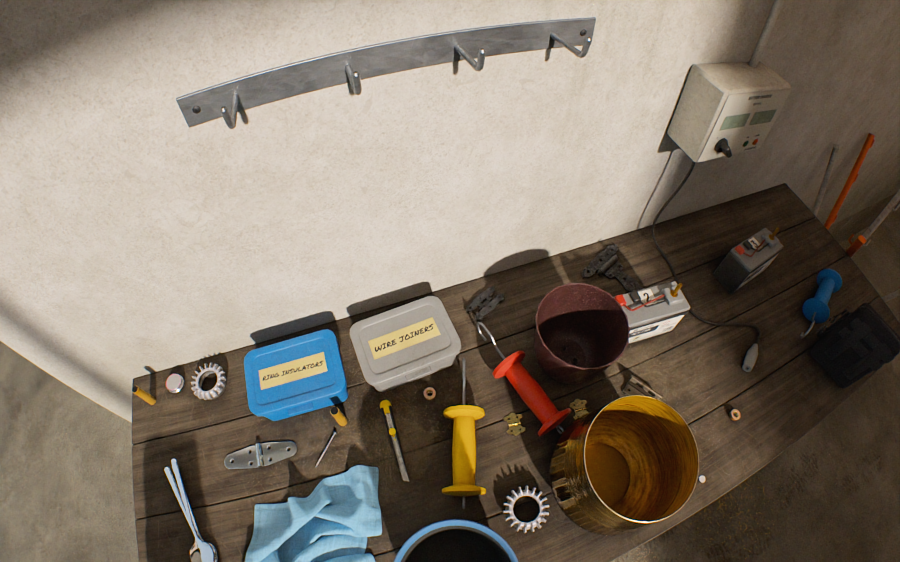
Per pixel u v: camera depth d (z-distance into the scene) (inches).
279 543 22.13
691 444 20.78
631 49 21.59
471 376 29.95
